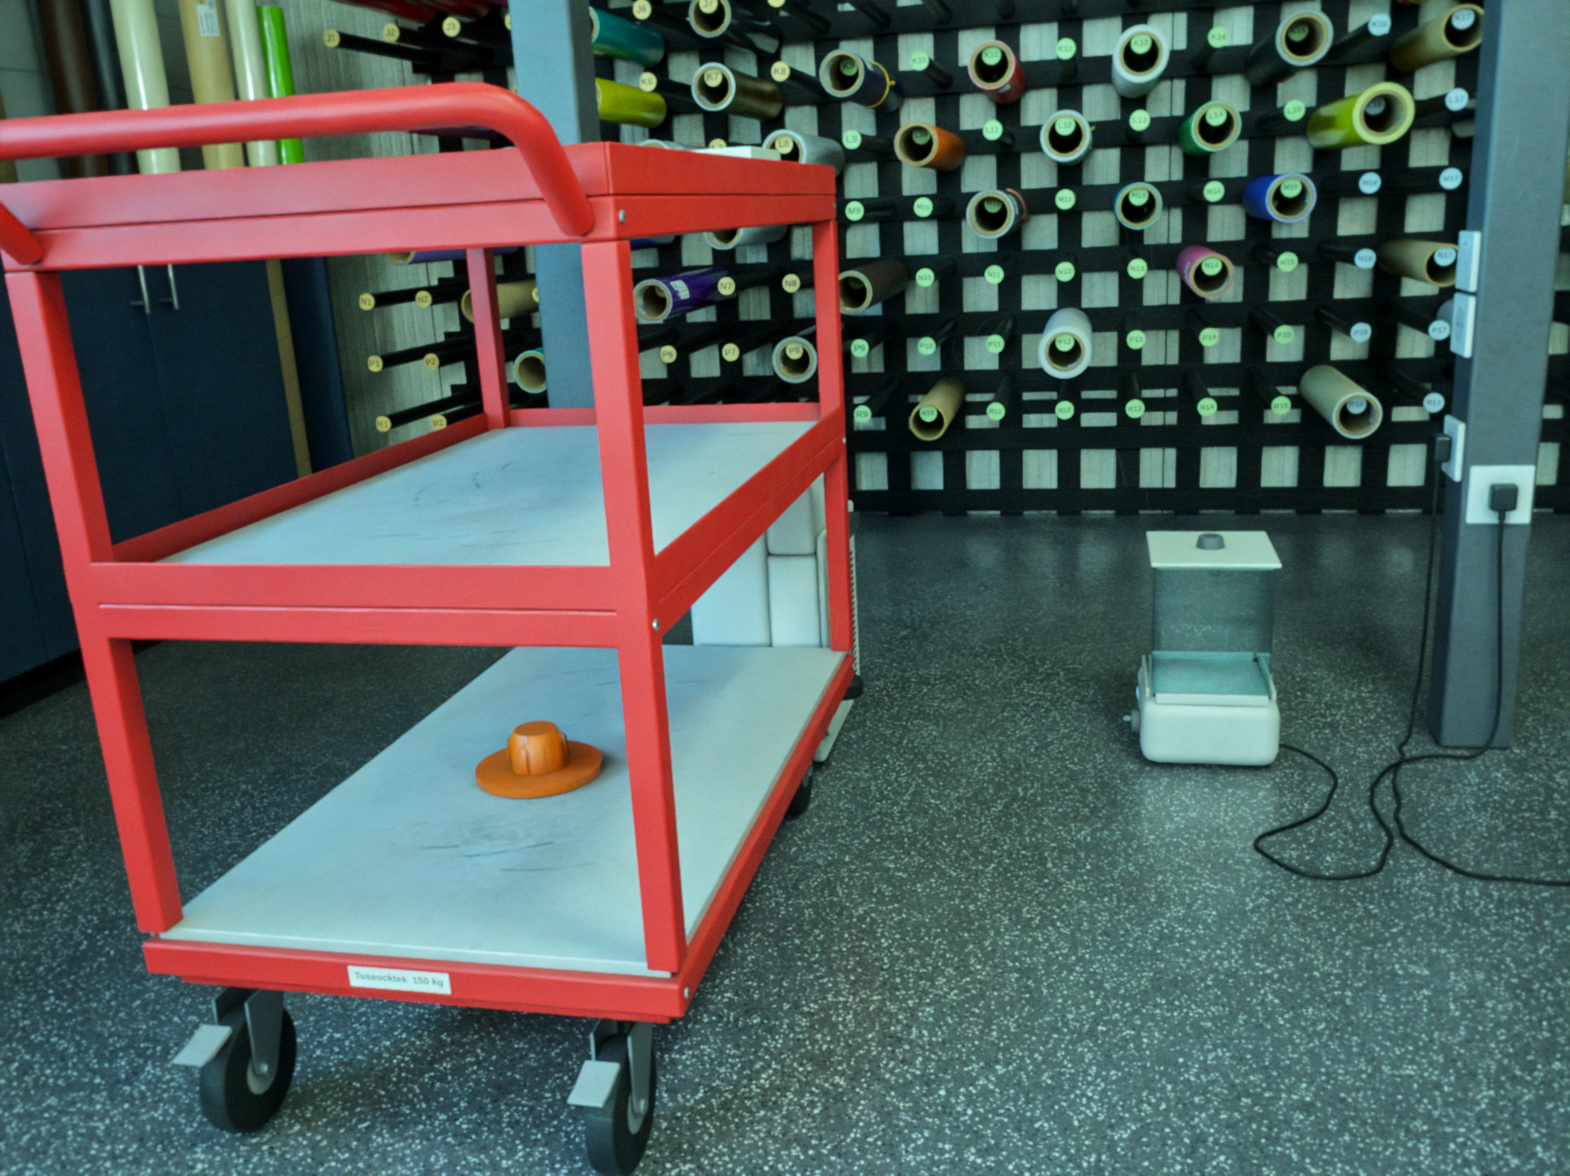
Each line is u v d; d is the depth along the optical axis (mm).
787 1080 1363
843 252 3633
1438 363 3366
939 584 3105
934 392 3306
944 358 3652
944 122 3485
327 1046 1462
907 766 2109
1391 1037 1377
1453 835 1791
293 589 1138
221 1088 1268
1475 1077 1309
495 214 1009
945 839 1860
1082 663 2529
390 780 1604
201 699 2600
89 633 1197
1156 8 3285
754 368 3809
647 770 1111
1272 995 1460
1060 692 2387
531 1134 1303
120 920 1762
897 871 1778
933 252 3614
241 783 2186
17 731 2481
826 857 1827
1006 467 3697
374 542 1309
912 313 3671
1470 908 1611
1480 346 1897
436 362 3372
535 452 1777
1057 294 3542
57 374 1135
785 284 3127
